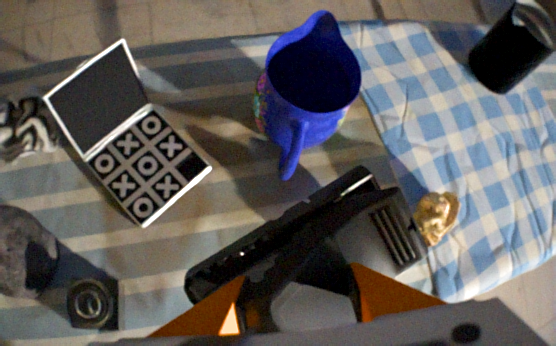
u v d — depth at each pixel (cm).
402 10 185.2
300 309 15.6
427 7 189.4
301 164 50.8
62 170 45.5
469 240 51.2
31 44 147.8
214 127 50.5
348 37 58.4
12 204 43.0
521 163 57.0
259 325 14.7
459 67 60.8
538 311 146.7
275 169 50.0
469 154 55.6
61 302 40.7
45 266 37.2
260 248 21.4
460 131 56.6
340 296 16.8
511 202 54.4
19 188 43.8
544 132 60.2
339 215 18.8
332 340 8.7
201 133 49.9
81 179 45.6
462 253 50.4
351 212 18.5
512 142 58.0
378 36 59.4
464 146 55.9
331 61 46.0
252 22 167.4
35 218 40.2
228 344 7.6
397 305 12.2
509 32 50.9
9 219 36.6
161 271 43.9
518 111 60.4
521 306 146.2
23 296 36.3
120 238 44.2
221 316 13.4
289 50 45.3
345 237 17.9
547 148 59.2
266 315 14.7
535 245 52.7
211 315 13.6
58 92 38.6
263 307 14.8
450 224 47.9
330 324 16.3
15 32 148.3
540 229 53.9
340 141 52.7
